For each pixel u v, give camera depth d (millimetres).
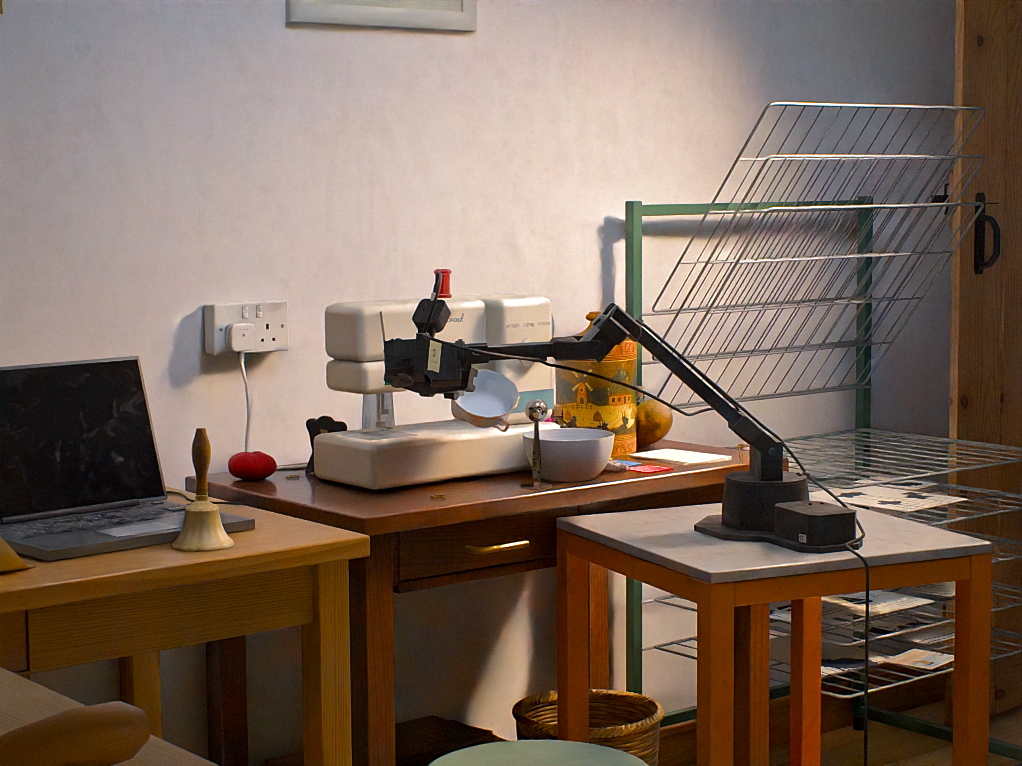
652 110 3840
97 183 3095
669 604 3805
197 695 3286
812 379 4198
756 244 4056
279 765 3224
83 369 2832
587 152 3741
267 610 2623
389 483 3034
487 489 3053
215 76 3215
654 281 3880
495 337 3186
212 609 2569
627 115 3799
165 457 3211
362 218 3423
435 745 3187
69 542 2551
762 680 3411
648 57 3822
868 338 4217
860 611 3714
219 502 2892
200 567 2506
